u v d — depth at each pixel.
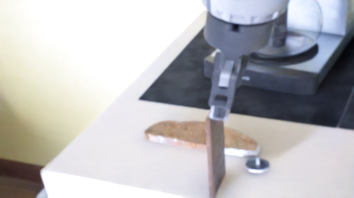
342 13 1.370
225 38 0.823
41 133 2.112
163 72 1.380
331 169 1.090
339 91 1.293
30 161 2.204
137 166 1.113
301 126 1.199
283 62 1.294
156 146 1.161
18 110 2.086
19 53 1.951
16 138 2.163
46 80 1.977
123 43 1.811
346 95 1.280
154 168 1.107
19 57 1.960
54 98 2.008
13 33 1.915
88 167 1.115
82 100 1.977
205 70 1.339
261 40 0.830
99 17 1.788
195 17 1.693
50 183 1.122
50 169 1.114
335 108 1.241
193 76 1.361
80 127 2.043
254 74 1.287
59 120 2.054
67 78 1.947
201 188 1.059
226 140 1.148
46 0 1.811
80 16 1.806
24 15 1.865
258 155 1.129
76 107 2.001
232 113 1.241
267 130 1.192
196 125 1.189
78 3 1.783
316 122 1.204
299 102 1.263
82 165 1.121
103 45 1.837
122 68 1.861
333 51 1.344
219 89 0.840
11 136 2.165
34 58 1.943
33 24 1.873
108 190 1.084
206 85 1.329
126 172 1.100
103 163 1.123
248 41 0.822
